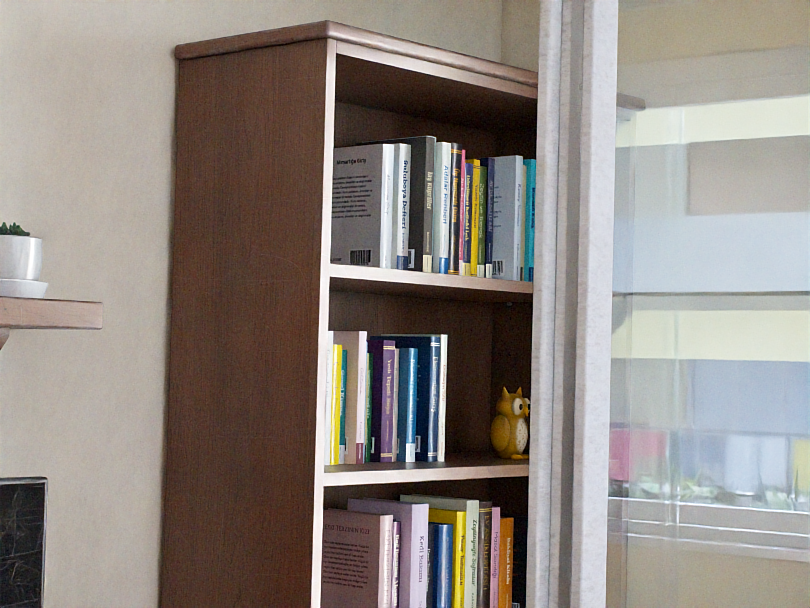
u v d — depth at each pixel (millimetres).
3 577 2098
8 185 2219
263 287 2281
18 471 2227
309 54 2244
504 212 2700
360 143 2624
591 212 1888
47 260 2265
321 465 2208
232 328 2318
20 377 2230
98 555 2325
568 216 1902
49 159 2269
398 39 2313
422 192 2533
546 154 1904
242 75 2330
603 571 1902
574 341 1888
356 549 2509
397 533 2513
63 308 2039
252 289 2295
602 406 1903
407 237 2543
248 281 2302
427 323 2804
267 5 2578
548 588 1897
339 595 2528
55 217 2275
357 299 2675
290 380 2237
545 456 1895
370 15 2754
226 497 2309
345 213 2530
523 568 2770
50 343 2267
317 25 2220
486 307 2923
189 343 2376
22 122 2236
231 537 2299
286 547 2227
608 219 1915
